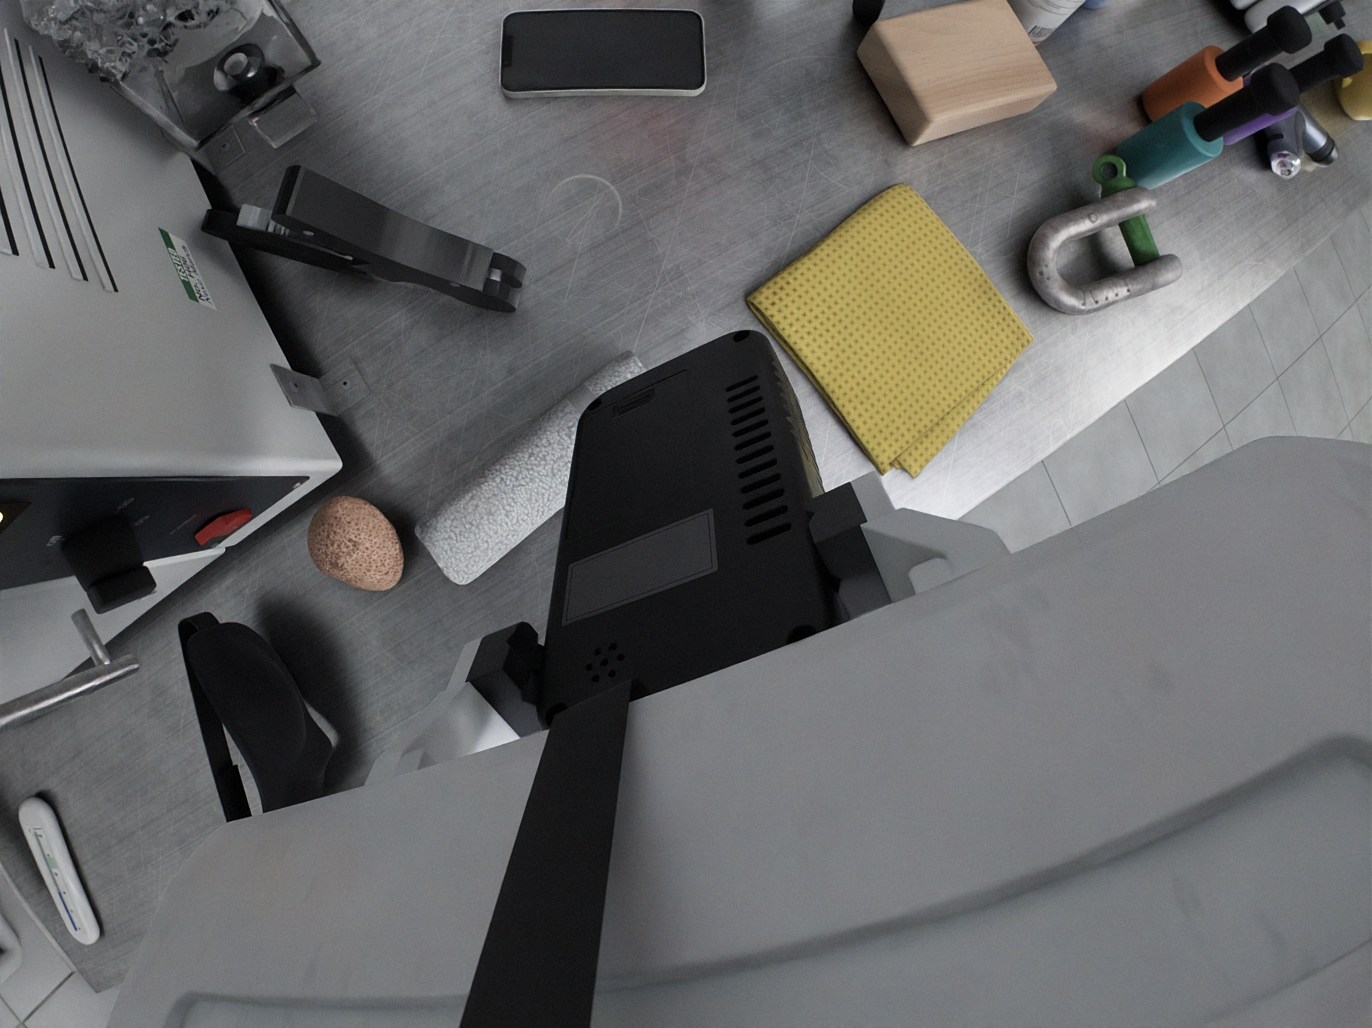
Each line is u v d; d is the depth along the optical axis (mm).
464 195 426
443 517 394
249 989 70
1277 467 56
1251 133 428
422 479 437
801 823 58
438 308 431
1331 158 445
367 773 447
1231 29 458
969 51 398
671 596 130
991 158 449
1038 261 437
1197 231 466
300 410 373
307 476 361
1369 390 1494
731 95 434
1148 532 62
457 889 71
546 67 415
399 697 445
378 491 436
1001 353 445
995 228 453
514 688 128
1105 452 1426
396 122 419
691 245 439
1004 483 465
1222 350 1437
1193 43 456
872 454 444
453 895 70
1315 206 475
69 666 374
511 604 447
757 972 50
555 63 415
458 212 427
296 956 72
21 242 171
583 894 52
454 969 61
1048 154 452
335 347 427
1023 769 50
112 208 247
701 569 131
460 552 392
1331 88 471
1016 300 457
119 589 216
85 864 435
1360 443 51
